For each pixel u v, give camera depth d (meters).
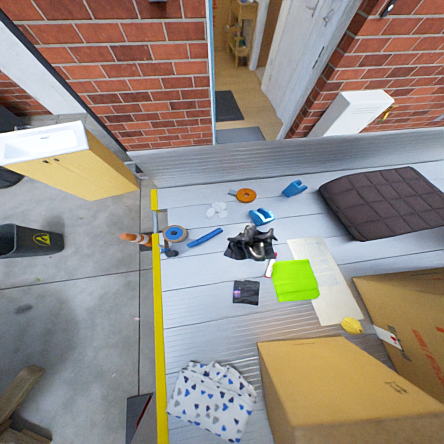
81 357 1.066
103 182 1.376
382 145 0.571
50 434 0.914
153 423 0.445
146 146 1.414
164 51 0.786
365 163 0.699
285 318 0.473
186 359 0.426
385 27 0.808
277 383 0.304
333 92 1.132
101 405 0.970
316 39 1.410
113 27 0.684
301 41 1.582
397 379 0.300
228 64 2.937
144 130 1.240
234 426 0.356
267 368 0.345
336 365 0.342
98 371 1.037
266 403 0.376
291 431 0.229
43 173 1.088
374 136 0.511
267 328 0.461
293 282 0.512
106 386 1.007
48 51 0.731
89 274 1.296
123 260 1.350
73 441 0.904
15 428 0.921
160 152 0.453
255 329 0.459
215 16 2.812
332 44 0.939
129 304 1.208
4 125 1.764
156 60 0.817
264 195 0.665
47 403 0.969
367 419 0.233
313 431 0.225
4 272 1.289
